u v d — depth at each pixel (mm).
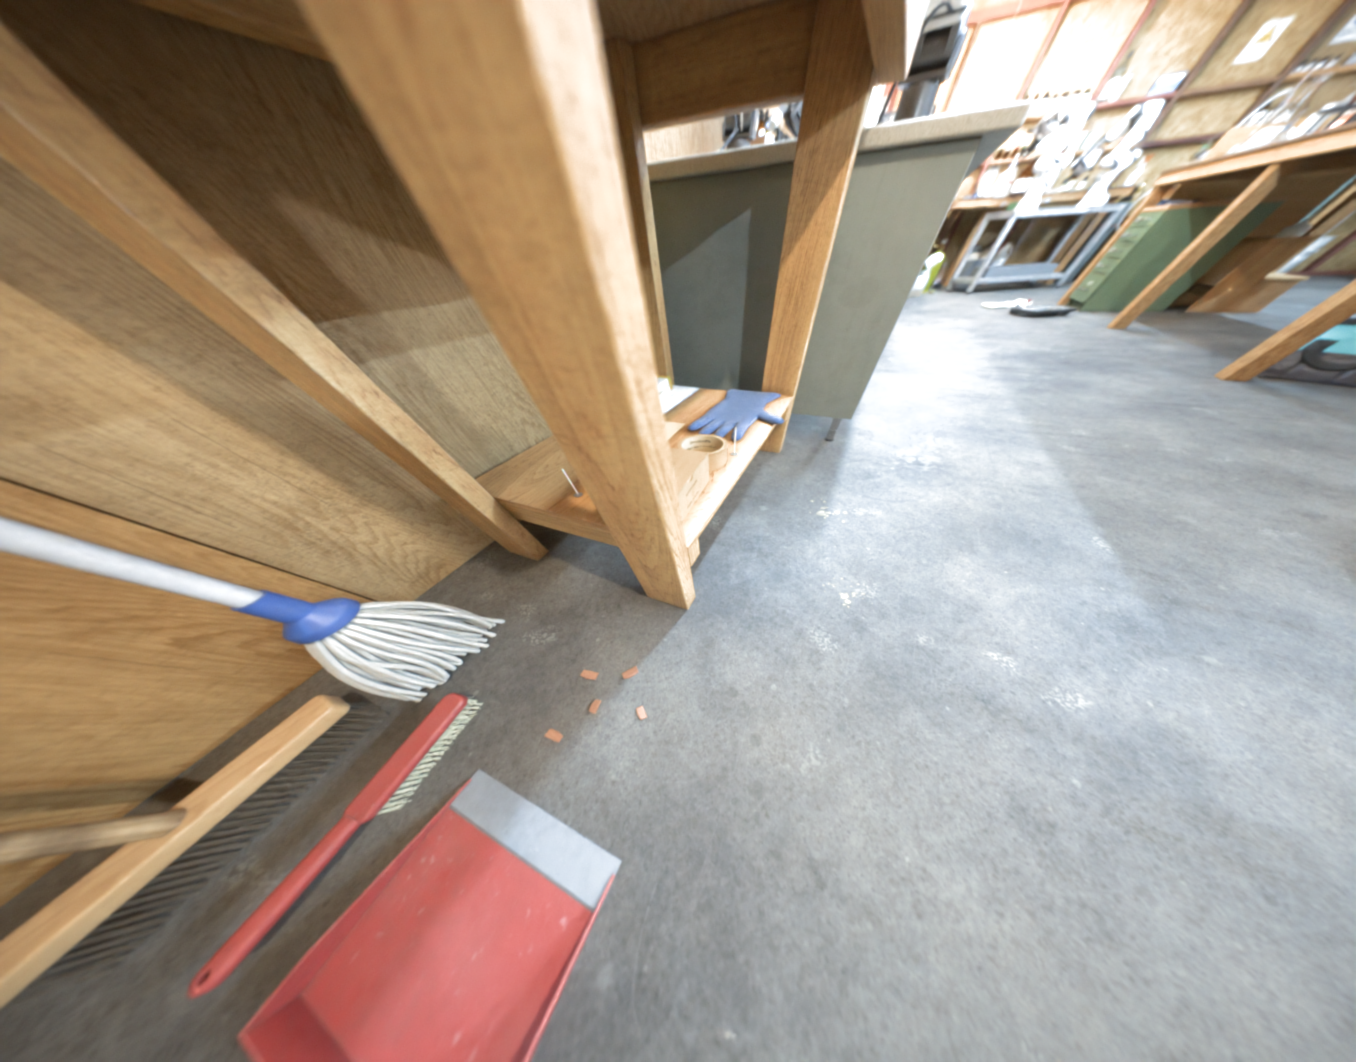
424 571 628
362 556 525
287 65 318
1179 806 358
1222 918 300
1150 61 2661
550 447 668
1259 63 2527
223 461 368
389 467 515
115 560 252
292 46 296
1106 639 505
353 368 331
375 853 361
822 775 394
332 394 339
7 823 329
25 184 242
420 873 345
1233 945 288
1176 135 2878
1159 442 944
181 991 297
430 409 537
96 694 348
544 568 680
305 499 441
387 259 429
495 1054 264
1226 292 2091
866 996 278
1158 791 368
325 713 398
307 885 311
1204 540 650
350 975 298
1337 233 2993
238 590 311
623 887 332
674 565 407
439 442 568
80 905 284
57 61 238
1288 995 269
